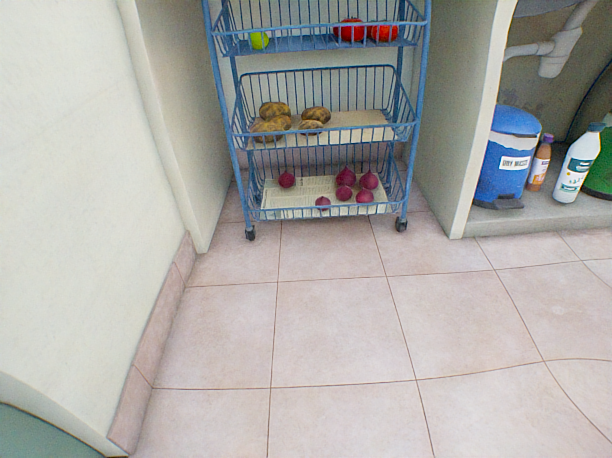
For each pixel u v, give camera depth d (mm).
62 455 491
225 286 934
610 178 1014
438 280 903
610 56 1240
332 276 939
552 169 1237
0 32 404
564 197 1039
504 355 705
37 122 427
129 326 656
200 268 1000
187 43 963
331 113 1055
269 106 988
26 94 413
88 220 549
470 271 921
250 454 583
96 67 567
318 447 589
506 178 972
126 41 673
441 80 999
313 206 955
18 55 413
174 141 850
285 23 1169
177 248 927
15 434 430
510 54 1007
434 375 689
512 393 630
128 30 660
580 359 674
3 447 423
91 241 555
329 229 1114
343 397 667
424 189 1229
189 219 972
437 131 1070
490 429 578
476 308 819
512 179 973
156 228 809
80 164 530
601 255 922
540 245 982
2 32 406
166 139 821
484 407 616
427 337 765
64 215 485
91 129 562
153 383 708
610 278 850
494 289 862
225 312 860
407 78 1293
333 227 1122
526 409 600
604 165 1014
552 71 1013
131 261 686
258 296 897
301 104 1351
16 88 402
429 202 1185
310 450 586
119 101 658
